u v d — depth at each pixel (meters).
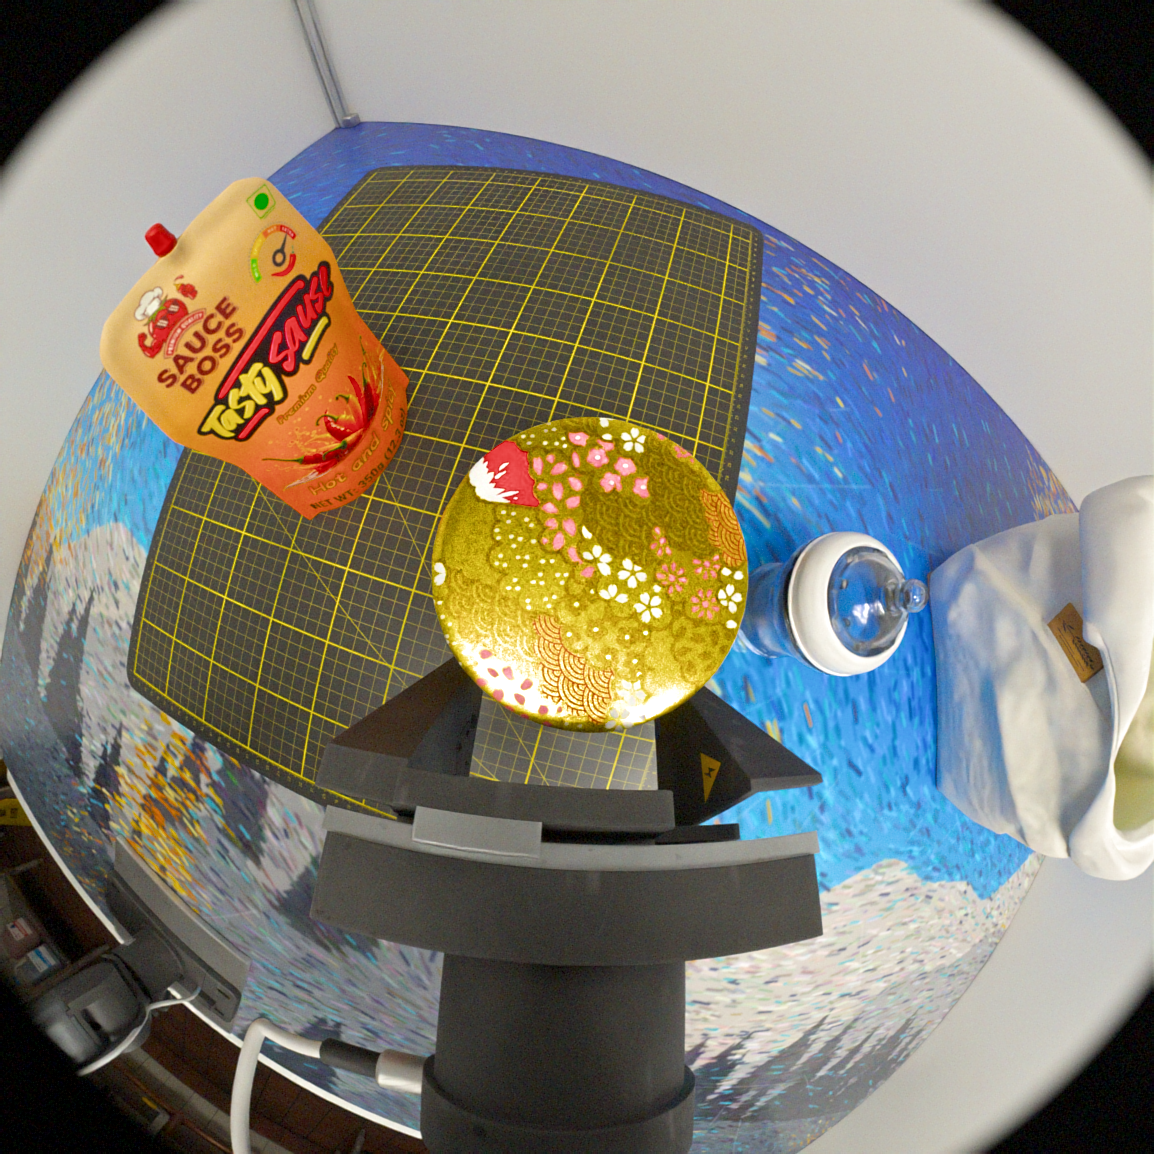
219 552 0.245
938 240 0.216
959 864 0.246
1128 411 0.168
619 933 0.056
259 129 0.234
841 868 0.243
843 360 0.298
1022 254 0.163
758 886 0.062
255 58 0.141
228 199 0.075
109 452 0.249
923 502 0.285
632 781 0.244
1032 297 0.186
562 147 0.320
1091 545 0.115
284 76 0.193
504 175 0.305
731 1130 0.187
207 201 0.254
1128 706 0.088
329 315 0.154
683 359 0.282
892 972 0.228
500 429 0.267
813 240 0.306
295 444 0.178
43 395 0.191
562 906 0.059
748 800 0.248
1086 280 0.126
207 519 0.247
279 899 0.215
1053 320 0.184
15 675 0.204
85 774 0.206
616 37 0.173
